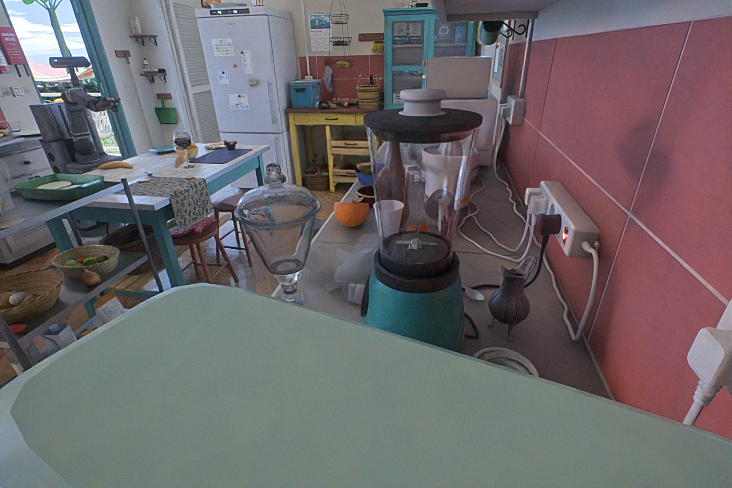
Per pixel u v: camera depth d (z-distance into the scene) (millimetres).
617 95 575
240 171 2522
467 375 138
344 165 4474
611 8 643
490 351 581
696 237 376
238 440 116
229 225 3396
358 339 156
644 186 479
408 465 108
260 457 111
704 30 386
